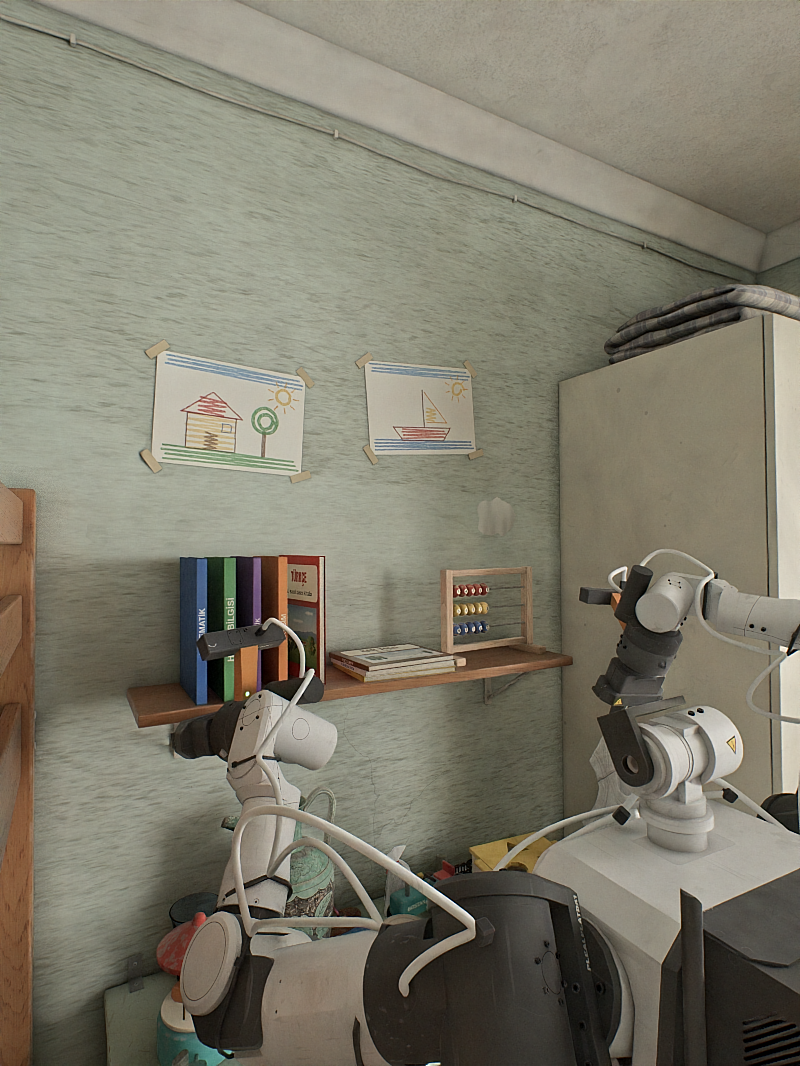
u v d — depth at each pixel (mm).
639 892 464
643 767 506
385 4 1123
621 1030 421
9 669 932
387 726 1326
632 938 437
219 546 1154
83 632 1037
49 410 1019
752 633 870
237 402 1175
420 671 1149
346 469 1290
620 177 1638
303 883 1018
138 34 1090
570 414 1562
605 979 431
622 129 1467
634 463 1384
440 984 410
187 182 1139
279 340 1222
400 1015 418
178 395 1120
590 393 1502
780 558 1108
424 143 1392
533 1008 383
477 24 1167
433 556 1395
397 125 1351
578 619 1534
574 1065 380
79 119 1051
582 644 1522
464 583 1437
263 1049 484
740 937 409
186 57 1139
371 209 1334
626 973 436
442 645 1276
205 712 940
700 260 1923
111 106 1077
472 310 1467
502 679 1488
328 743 771
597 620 1479
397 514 1350
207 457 1144
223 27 1135
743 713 1158
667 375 1309
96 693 1044
